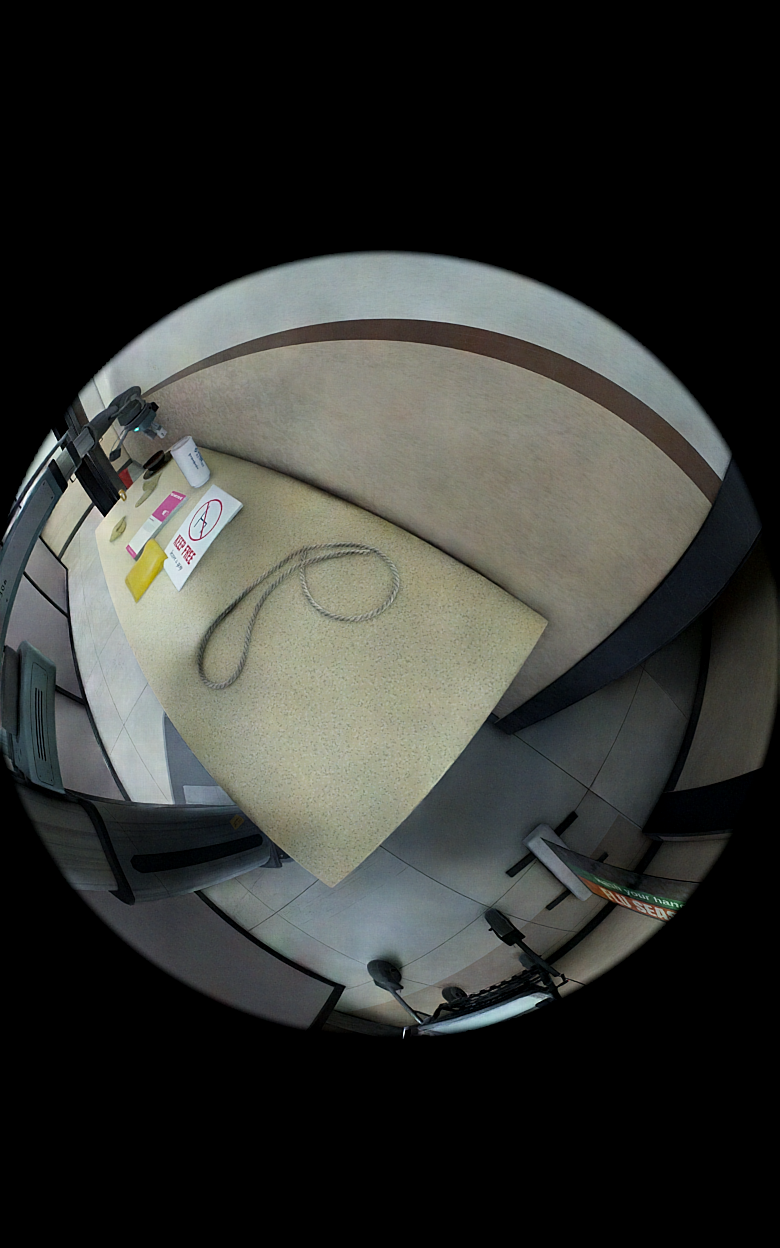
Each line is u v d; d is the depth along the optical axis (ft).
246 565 1.801
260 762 1.395
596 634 1.312
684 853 1.349
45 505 0.461
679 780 2.553
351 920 2.862
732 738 1.454
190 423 2.199
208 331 0.691
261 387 1.266
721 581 0.461
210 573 1.819
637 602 0.960
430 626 1.557
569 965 1.242
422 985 2.104
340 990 1.941
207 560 1.864
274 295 0.411
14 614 1.821
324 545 1.751
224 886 3.057
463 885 2.970
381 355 0.774
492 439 0.903
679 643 3.668
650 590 0.858
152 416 1.078
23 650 0.531
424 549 1.716
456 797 3.425
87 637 4.919
